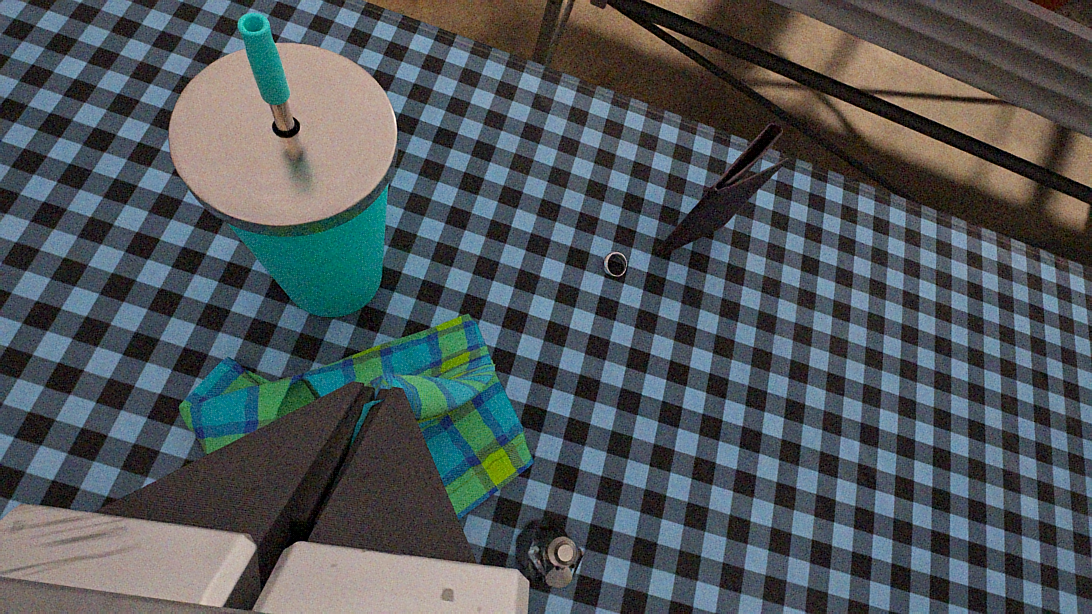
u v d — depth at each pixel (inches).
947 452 19.76
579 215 20.06
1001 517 19.34
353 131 11.43
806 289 20.84
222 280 17.06
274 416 15.31
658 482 17.55
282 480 3.19
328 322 17.25
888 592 17.77
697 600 16.64
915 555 18.33
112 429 15.25
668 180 21.25
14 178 16.87
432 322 17.85
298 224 10.65
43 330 15.70
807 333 20.25
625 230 20.21
